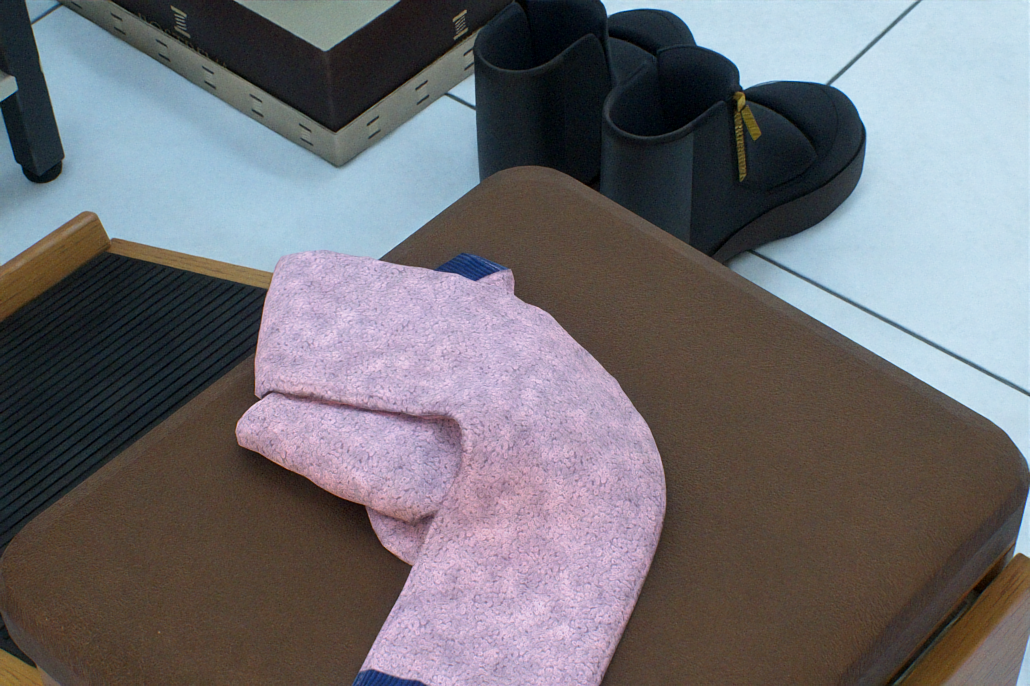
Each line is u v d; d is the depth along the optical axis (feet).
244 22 5.225
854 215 5.131
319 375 2.883
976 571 2.872
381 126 5.353
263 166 5.329
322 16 5.736
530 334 2.907
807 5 5.736
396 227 5.151
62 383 4.143
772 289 4.957
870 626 2.701
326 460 2.807
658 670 2.642
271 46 5.204
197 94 5.545
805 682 2.637
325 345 2.928
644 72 4.652
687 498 2.836
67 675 2.760
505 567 2.716
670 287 3.133
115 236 5.160
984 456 2.883
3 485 3.836
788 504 2.824
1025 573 3.004
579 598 2.691
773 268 5.007
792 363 3.015
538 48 4.985
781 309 3.104
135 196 5.263
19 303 4.571
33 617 2.762
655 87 4.736
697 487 2.850
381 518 2.798
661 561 2.762
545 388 2.810
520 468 2.729
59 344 4.316
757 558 2.762
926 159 5.269
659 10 5.345
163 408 3.875
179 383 3.956
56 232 4.638
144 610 2.738
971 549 2.815
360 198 5.231
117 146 5.404
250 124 5.450
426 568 2.715
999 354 4.785
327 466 2.805
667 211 4.623
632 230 3.229
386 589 2.743
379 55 5.218
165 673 2.668
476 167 5.301
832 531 2.793
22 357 4.311
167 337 4.158
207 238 5.144
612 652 2.649
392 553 2.785
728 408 2.950
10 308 4.557
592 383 2.900
